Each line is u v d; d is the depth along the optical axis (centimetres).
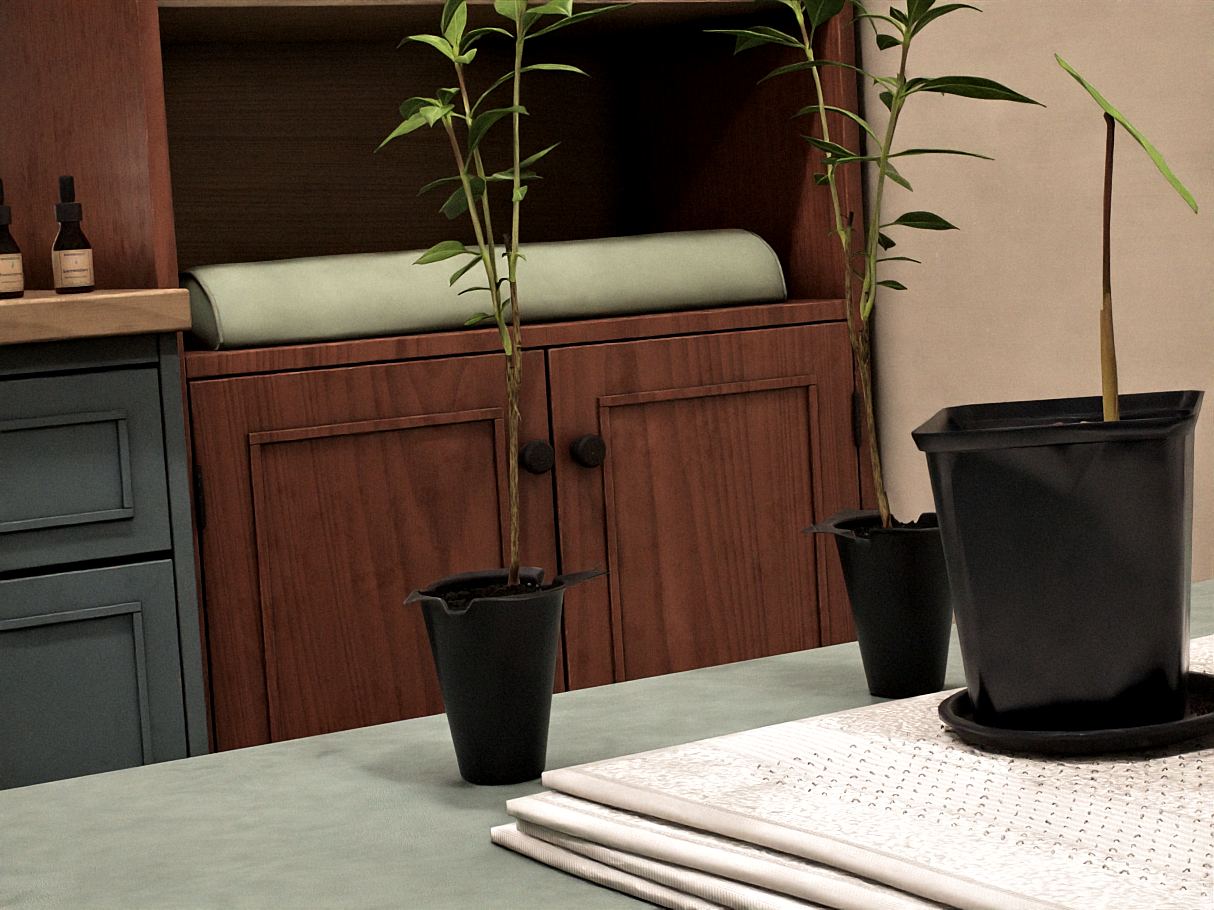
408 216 270.6
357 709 223.5
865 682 103.4
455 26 93.0
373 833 82.7
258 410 217.1
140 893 76.9
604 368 235.2
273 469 218.1
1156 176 216.3
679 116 273.6
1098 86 221.4
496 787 88.3
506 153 276.5
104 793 91.1
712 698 102.0
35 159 235.6
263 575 217.7
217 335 219.3
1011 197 232.9
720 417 242.4
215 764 95.0
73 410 202.1
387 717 225.2
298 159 263.5
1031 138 229.7
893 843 68.9
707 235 251.3
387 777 91.0
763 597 246.2
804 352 247.2
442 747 95.6
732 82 264.2
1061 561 78.7
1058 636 79.3
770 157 259.6
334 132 265.5
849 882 67.1
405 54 269.4
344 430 221.0
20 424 199.5
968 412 87.1
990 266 236.5
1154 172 216.5
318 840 82.2
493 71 275.1
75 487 202.6
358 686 223.5
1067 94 225.0
